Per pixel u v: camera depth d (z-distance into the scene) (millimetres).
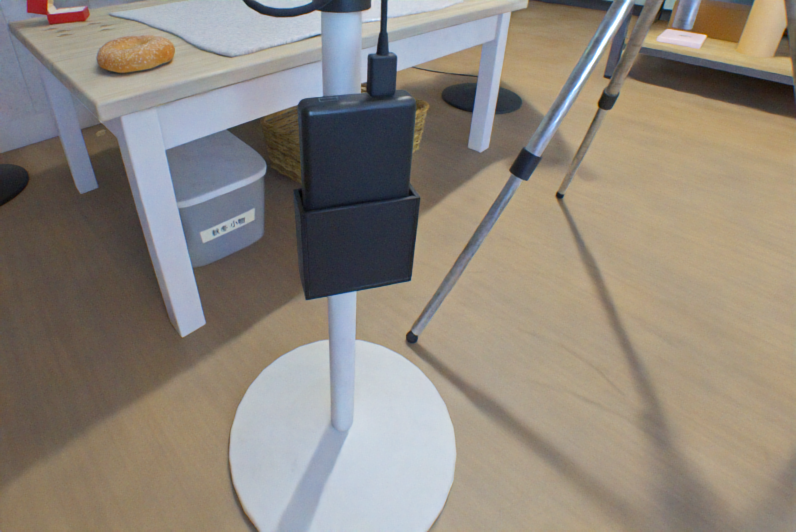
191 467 451
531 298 665
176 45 580
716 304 637
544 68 1723
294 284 700
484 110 1043
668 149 1100
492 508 413
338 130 243
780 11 1268
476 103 1053
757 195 901
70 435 476
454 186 955
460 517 407
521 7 924
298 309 654
